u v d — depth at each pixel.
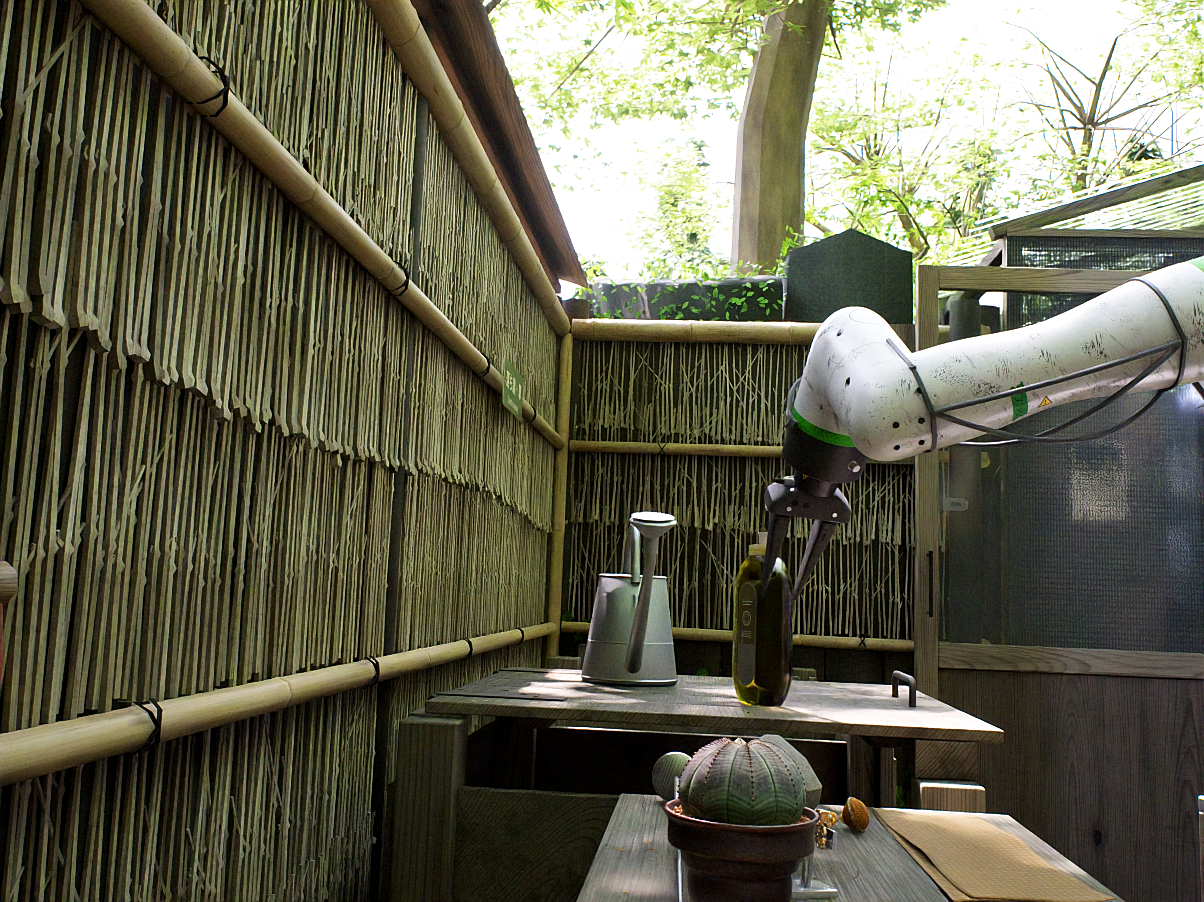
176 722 0.917
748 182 4.976
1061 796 3.039
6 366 0.754
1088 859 3.016
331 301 1.354
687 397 3.394
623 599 1.692
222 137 1.047
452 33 1.928
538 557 3.137
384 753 1.634
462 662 2.188
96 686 0.861
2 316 0.744
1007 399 1.129
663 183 8.458
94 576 0.861
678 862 0.886
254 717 1.182
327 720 1.404
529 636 2.780
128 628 0.914
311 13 1.285
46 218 0.771
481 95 2.167
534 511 2.999
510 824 1.305
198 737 1.060
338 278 1.381
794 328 3.357
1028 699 3.076
